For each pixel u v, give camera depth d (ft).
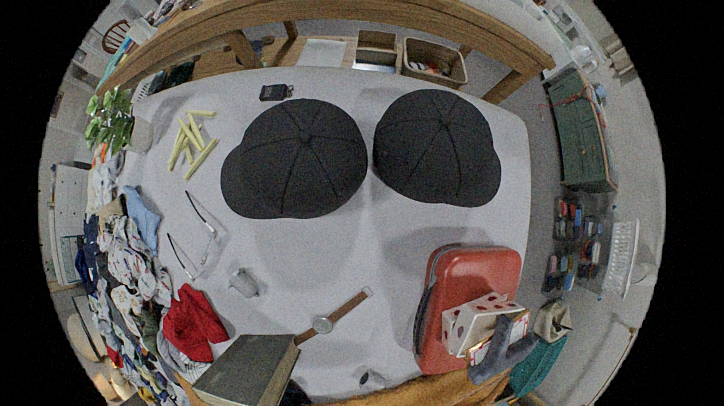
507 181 1.129
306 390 1.062
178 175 1.119
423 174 0.753
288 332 1.086
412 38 1.949
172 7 0.649
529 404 1.734
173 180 1.118
